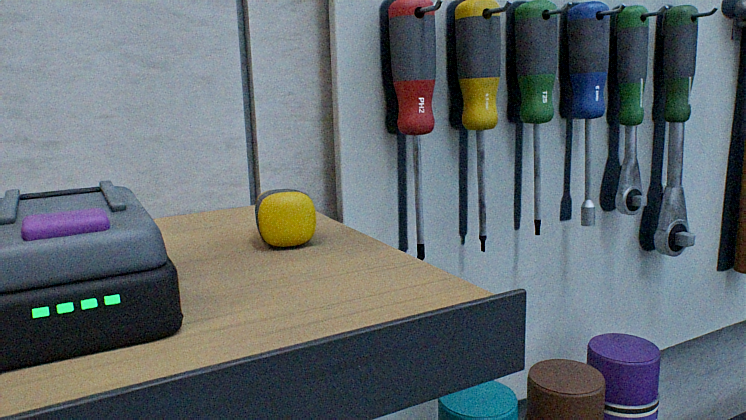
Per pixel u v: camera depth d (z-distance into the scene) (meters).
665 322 0.733
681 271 0.731
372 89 0.494
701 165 0.713
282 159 0.500
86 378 0.223
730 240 0.767
